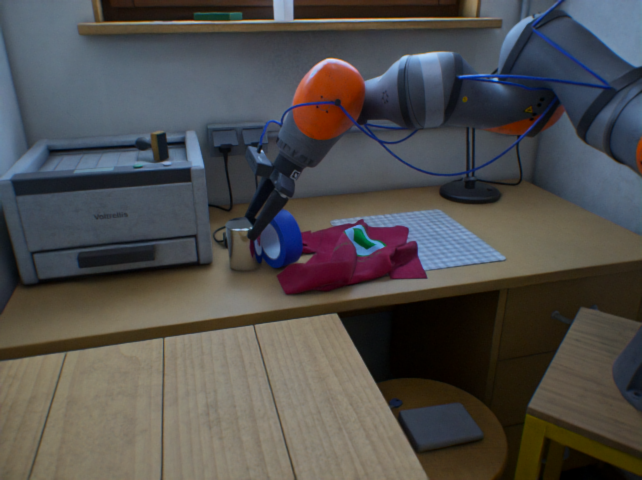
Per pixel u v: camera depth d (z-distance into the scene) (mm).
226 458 644
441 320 1406
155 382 777
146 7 1349
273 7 1425
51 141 1255
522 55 937
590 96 846
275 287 1041
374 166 1563
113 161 1191
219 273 1099
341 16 1478
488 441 1055
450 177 1641
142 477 619
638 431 773
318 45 1392
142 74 1312
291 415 712
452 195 1498
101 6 1304
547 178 1649
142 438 676
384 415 711
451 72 958
